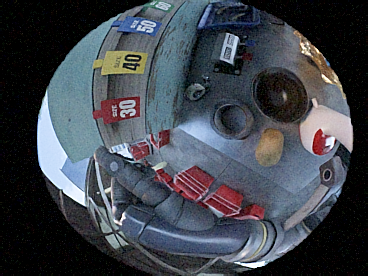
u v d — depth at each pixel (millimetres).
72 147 77
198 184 1307
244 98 189
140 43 84
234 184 1254
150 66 162
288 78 69
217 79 212
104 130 158
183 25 83
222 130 227
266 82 115
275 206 755
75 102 56
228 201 1038
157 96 237
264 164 148
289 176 146
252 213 850
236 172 1173
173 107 312
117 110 124
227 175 1297
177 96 294
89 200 656
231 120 235
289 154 145
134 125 231
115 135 192
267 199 874
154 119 278
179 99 310
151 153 3015
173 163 2320
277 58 77
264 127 180
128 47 74
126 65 82
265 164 146
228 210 1148
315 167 77
